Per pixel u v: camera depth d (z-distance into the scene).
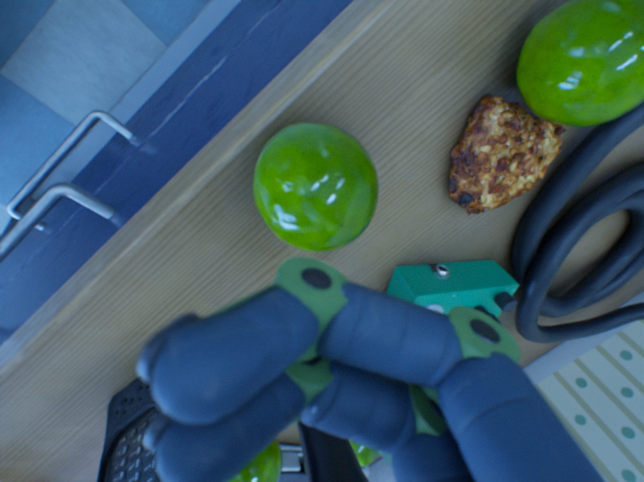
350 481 0.199
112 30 0.777
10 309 0.310
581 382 0.435
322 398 0.068
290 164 0.132
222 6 0.748
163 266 0.196
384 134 0.189
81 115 0.856
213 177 0.173
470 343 0.067
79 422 0.255
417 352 0.066
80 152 0.832
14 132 0.834
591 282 0.339
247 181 0.180
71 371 0.222
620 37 0.136
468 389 0.063
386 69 0.168
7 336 0.271
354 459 0.215
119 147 0.395
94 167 0.425
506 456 0.053
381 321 0.065
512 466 0.052
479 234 0.268
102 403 0.250
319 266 0.070
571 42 0.145
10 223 0.769
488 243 0.279
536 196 0.262
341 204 0.133
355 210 0.137
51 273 0.290
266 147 0.145
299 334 0.057
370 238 0.234
